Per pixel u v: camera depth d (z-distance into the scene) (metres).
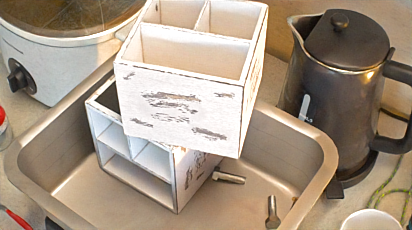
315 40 0.692
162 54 0.584
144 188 0.702
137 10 0.804
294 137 0.658
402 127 0.889
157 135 0.588
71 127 0.692
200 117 0.549
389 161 0.843
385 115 0.906
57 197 0.700
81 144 0.722
